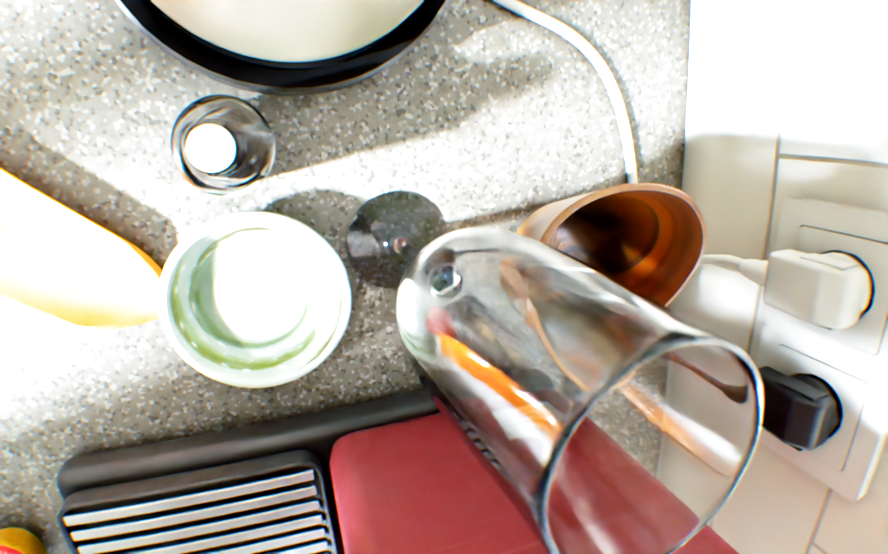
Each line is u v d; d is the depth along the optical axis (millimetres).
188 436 273
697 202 321
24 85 199
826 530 249
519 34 268
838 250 230
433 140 270
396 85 255
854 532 231
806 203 237
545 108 286
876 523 218
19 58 194
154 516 246
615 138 307
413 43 230
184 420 270
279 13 146
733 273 301
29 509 253
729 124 286
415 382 311
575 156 301
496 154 284
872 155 206
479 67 266
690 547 174
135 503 241
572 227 304
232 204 246
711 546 173
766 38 249
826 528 249
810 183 241
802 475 265
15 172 208
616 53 290
